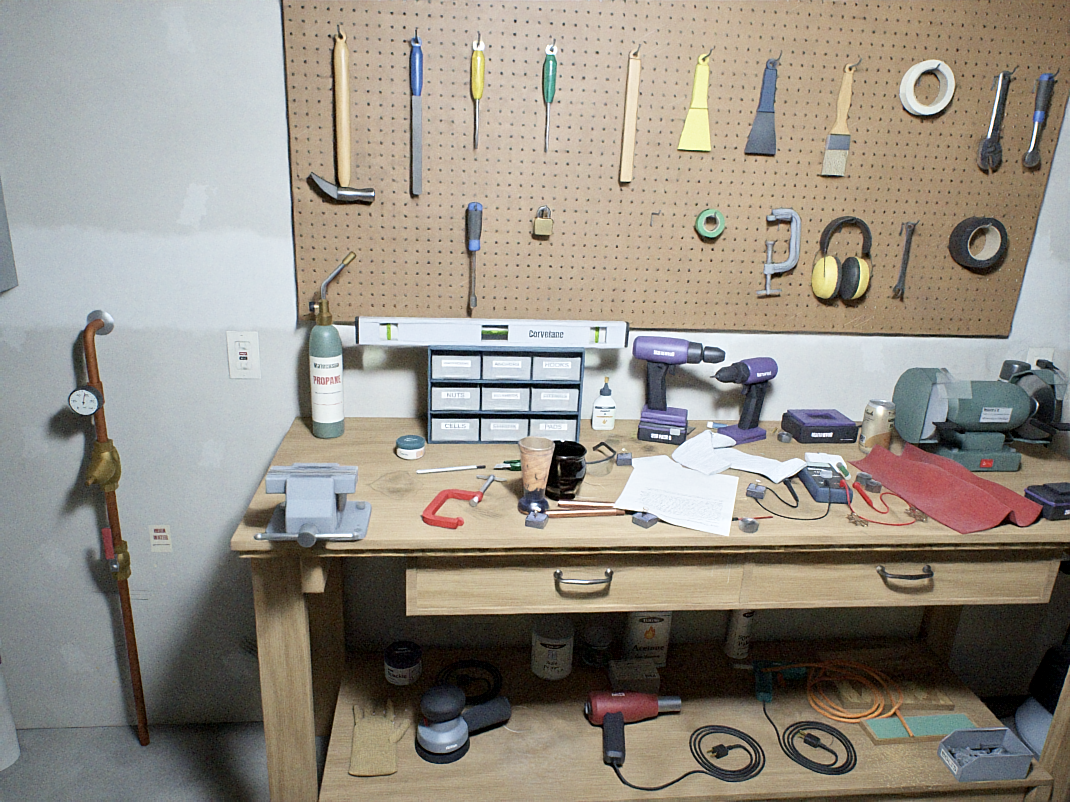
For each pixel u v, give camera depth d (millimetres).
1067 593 2342
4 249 1694
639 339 1808
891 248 1907
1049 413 1753
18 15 1584
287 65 1640
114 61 1628
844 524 1501
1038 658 2413
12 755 1993
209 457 1929
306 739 1552
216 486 1955
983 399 1738
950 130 1828
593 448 1790
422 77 1653
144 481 1932
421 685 1975
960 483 1603
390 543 1368
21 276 1747
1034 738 2069
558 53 1687
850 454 1846
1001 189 1887
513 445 1801
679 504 1544
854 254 1902
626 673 1979
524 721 1872
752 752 1811
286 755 1559
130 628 1972
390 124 1699
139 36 1618
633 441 1860
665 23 1689
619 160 1773
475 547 1388
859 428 2021
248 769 2030
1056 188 1927
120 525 1963
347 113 1651
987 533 1494
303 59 1640
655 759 1777
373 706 1896
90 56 1621
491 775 1710
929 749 1847
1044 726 2065
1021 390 1768
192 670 2120
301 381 1890
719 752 1783
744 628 2107
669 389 1996
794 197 1841
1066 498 1549
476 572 1456
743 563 1510
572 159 1762
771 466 1691
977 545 1511
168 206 1731
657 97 1737
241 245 1774
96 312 1786
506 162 1749
